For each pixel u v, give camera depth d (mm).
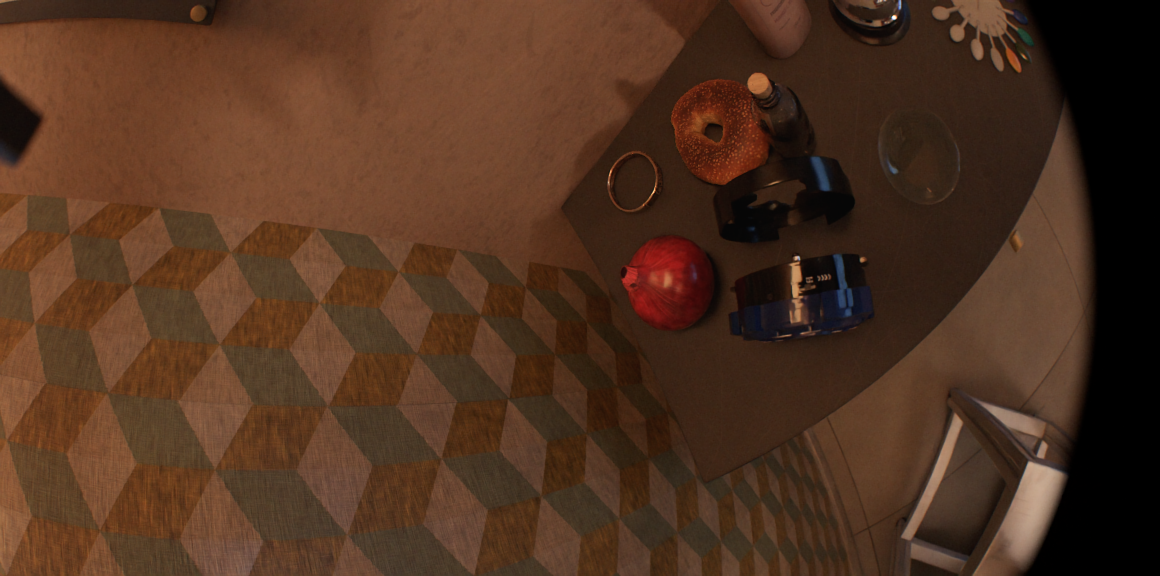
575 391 423
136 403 207
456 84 315
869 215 174
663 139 344
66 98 188
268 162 322
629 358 514
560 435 372
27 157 200
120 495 163
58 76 170
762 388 244
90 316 218
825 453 667
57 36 145
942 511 288
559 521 305
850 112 179
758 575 343
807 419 205
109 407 192
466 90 322
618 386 464
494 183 419
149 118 244
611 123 387
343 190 374
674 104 331
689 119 297
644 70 337
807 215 219
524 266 535
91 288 230
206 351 261
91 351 205
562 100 352
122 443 184
